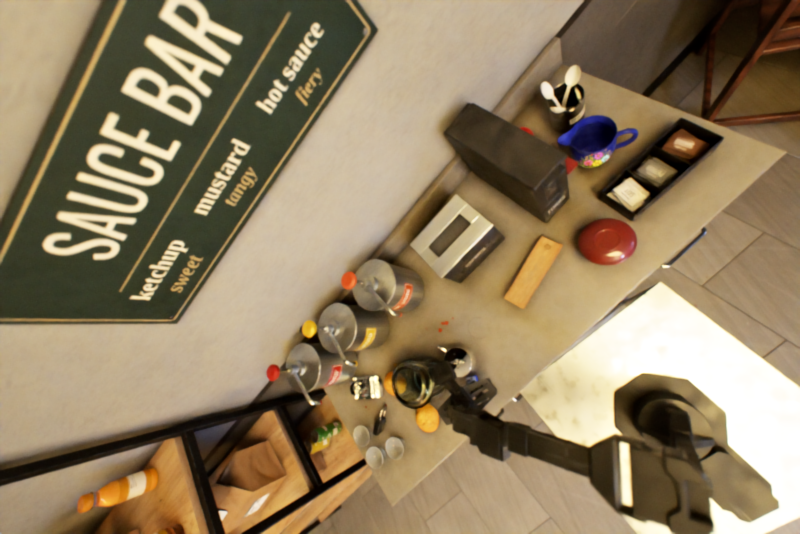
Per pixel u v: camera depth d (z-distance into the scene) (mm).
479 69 776
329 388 1153
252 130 534
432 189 966
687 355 756
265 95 510
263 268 783
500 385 863
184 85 439
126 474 1023
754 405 688
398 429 990
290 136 582
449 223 858
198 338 808
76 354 631
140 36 383
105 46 371
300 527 1531
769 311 1256
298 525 1539
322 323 969
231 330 865
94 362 668
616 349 827
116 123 423
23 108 375
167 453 970
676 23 1251
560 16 825
